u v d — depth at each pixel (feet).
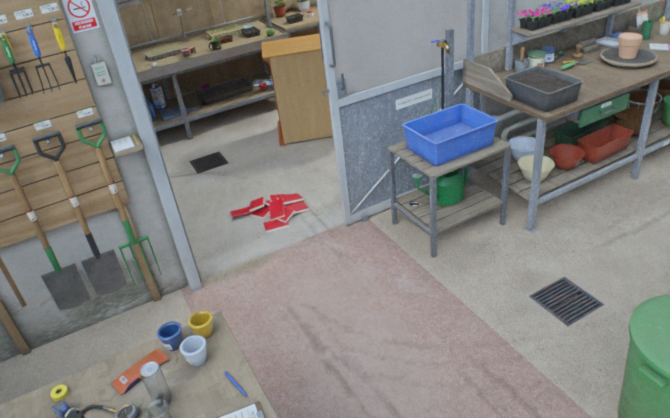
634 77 11.558
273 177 15.304
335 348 9.877
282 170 15.582
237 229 13.369
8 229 9.271
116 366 6.360
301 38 16.453
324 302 10.907
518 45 12.536
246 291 11.434
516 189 12.087
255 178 15.370
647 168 13.640
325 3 10.172
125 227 10.072
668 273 10.482
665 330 6.993
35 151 8.930
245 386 5.929
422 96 12.347
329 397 9.006
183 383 6.050
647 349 6.824
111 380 6.189
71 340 10.754
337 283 11.336
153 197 10.481
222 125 18.681
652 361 6.690
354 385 9.153
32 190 9.183
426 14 11.428
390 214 13.192
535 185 11.402
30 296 10.153
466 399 8.679
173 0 18.246
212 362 6.264
